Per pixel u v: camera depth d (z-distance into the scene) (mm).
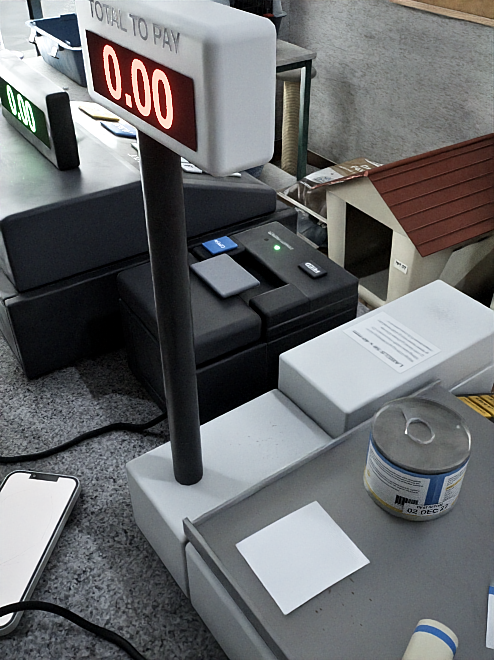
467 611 393
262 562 419
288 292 616
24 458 622
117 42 301
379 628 385
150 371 652
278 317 598
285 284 633
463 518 446
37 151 738
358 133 3048
